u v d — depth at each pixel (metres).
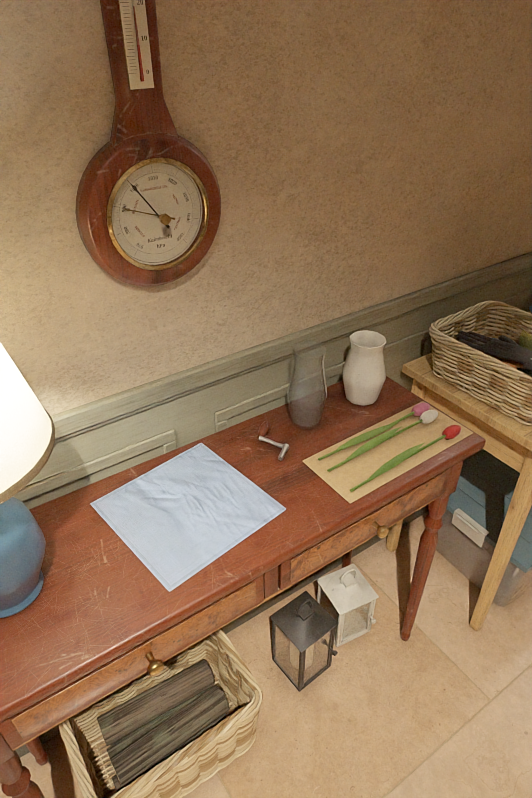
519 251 1.635
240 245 1.069
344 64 1.007
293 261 1.164
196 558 0.956
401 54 1.067
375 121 1.109
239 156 0.978
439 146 1.243
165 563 0.948
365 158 1.140
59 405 1.013
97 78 0.793
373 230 1.253
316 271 1.214
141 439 1.162
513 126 1.353
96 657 0.813
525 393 1.258
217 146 0.946
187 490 1.091
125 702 1.359
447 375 1.436
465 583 1.846
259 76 0.928
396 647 1.663
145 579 0.923
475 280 1.550
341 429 1.246
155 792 1.236
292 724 1.485
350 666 1.616
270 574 1.024
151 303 1.020
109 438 1.114
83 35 0.757
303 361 1.331
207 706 1.341
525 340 1.453
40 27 0.726
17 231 0.831
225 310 1.124
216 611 0.968
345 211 1.178
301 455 1.175
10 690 0.772
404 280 1.399
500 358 1.370
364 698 1.540
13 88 0.741
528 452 1.308
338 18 0.957
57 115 0.787
